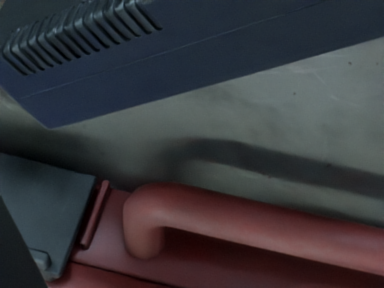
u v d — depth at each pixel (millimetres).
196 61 165
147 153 303
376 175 280
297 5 147
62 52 175
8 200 302
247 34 156
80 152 314
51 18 175
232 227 271
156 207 275
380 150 269
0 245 96
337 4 145
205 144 290
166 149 298
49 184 307
